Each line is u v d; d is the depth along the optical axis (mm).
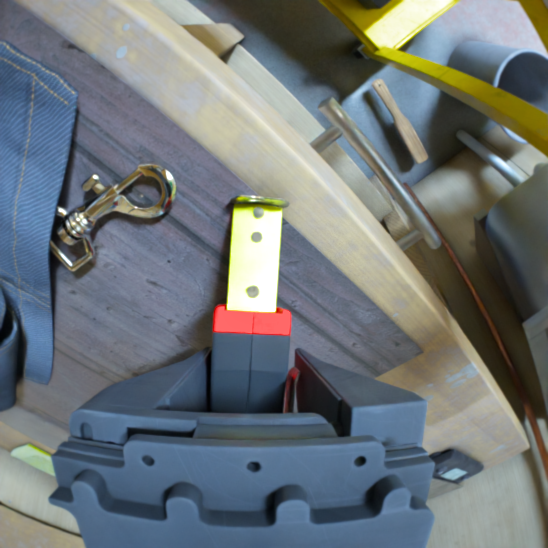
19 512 352
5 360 164
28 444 343
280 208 135
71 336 189
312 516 56
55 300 169
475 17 700
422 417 78
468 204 870
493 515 411
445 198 951
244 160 125
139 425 69
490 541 379
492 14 679
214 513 57
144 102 107
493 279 697
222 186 130
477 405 264
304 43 812
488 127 940
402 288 167
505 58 549
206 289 164
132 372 211
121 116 109
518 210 356
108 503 54
